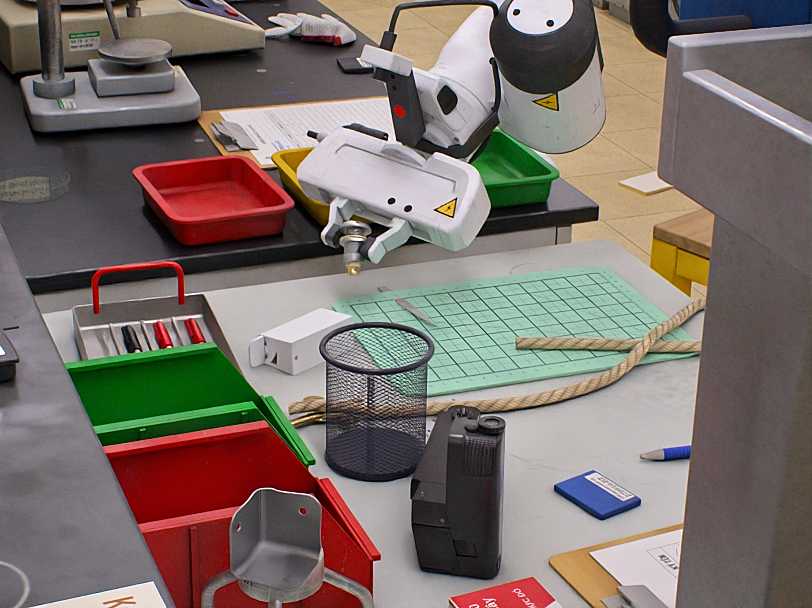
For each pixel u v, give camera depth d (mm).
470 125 1637
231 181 1871
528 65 1550
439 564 1204
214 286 1719
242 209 1804
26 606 679
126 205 1820
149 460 1180
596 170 4354
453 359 1522
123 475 1177
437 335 1569
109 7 2127
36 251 1696
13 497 757
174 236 1728
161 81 2083
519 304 1637
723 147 593
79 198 1837
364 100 2175
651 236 3935
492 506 1177
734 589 807
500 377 1491
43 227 1756
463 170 1591
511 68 1560
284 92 2213
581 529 1266
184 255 1693
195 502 1208
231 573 1028
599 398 1465
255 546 1000
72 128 2027
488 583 1197
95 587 693
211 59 2351
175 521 1077
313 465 1348
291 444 1287
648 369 1519
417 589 1189
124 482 1180
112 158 1960
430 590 1188
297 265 1745
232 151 1980
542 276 1702
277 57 2366
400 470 1332
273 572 980
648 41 681
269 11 2603
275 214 1730
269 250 1721
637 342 1539
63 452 796
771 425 756
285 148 1994
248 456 1209
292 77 2277
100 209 1807
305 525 991
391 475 1326
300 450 1277
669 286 1694
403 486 1320
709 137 601
